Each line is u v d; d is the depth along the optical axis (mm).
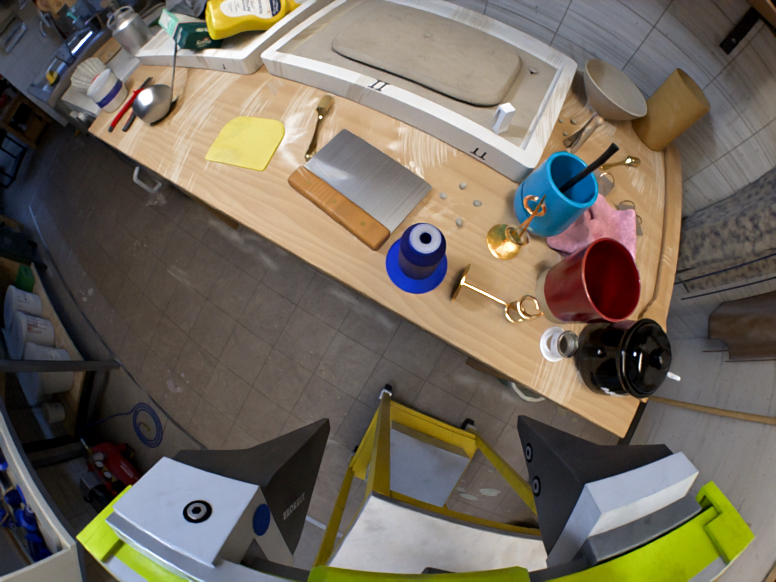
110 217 1305
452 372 1157
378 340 1181
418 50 356
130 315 1211
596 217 319
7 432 273
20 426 615
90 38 498
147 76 436
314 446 105
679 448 687
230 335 1191
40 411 854
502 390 1141
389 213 352
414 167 372
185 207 1289
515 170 341
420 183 357
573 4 283
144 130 404
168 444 1112
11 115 871
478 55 355
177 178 381
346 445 1119
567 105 392
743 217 266
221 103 402
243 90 404
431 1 381
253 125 388
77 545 247
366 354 1174
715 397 619
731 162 281
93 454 808
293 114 391
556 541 59
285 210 366
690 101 229
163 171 384
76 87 387
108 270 1253
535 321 341
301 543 1041
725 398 561
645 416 990
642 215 361
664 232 350
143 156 393
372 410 1140
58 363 745
